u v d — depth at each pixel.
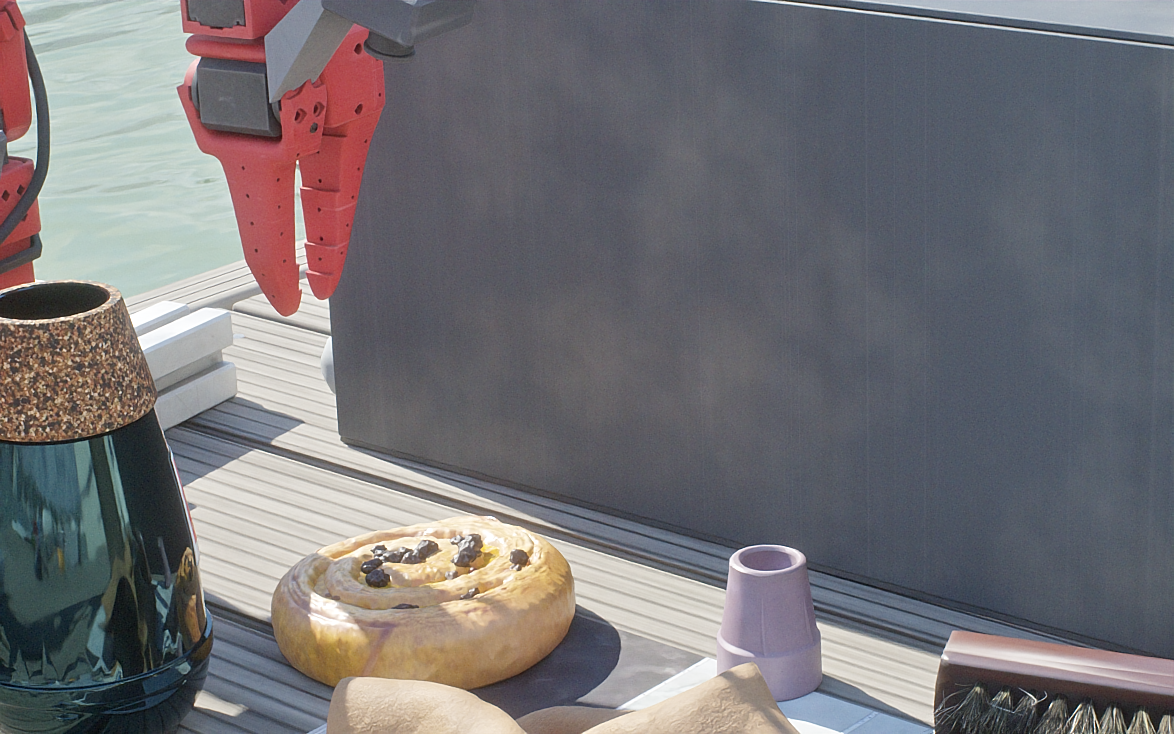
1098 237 0.869
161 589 0.845
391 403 1.107
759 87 0.940
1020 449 0.913
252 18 0.862
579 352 1.031
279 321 1.310
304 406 1.181
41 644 0.834
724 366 0.986
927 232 0.912
